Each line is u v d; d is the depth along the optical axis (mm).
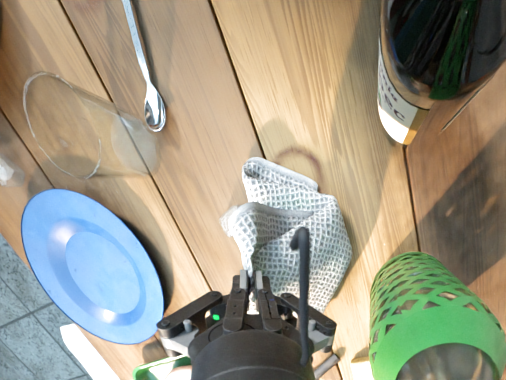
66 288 433
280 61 264
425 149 279
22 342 1579
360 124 278
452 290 183
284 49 259
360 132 281
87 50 284
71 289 435
